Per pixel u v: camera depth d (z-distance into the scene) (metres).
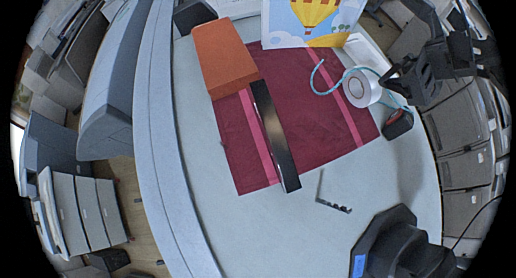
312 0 0.222
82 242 0.402
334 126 0.289
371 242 0.208
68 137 0.880
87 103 0.442
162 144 0.262
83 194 0.654
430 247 0.106
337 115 0.296
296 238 0.230
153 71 0.312
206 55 0.292
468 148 0.635
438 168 1.156
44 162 0.433
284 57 0.338
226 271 0.209
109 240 0.708
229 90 0.296
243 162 0.271
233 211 0.247
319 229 0.233
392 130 0.251
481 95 0.439
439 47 0.084
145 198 0.228
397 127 0.238
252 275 0.207
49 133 0.572
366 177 0.258
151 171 0.244
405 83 0.119
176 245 0.205
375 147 0.276
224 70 0.279
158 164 0.249
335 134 0.284
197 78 0.325
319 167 0.268
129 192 1.191
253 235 0.233
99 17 1.278
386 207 0.236
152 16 0.396
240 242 0.229
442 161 1.049
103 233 0.678
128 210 1.130
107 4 1.004
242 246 0.227
